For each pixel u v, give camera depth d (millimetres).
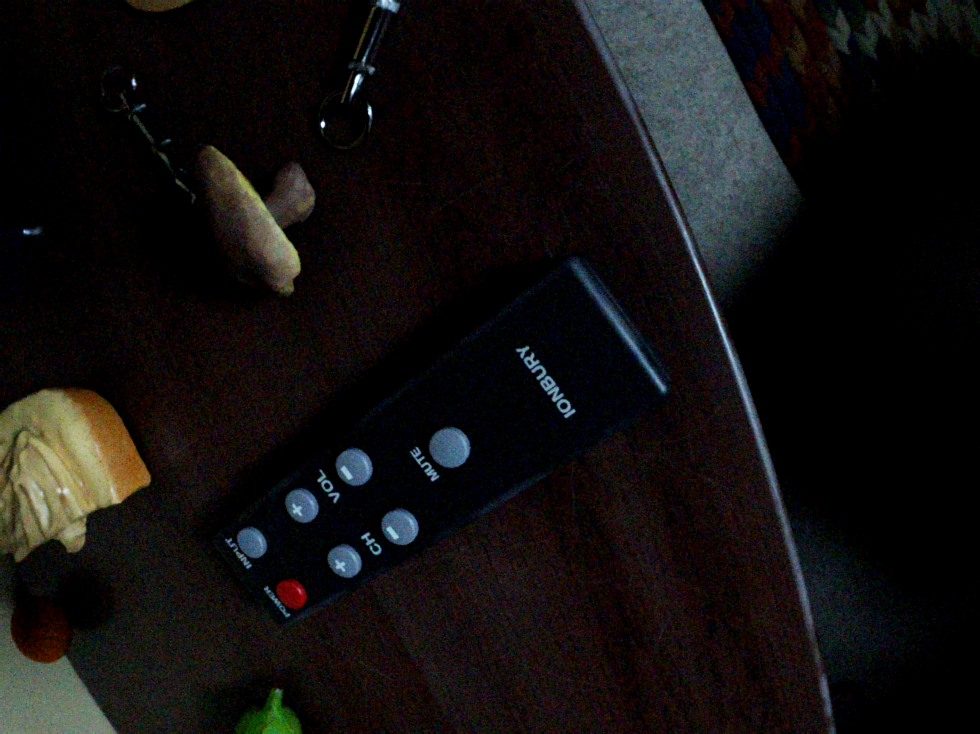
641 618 208
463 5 174
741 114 642
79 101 224
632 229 178
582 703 224
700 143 664
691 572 199
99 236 236
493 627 226
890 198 609
